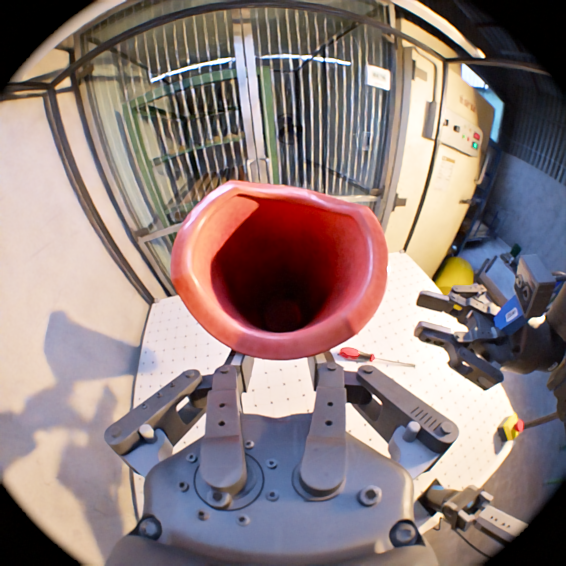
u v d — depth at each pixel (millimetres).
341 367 86
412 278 702
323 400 60
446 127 418
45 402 130
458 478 175
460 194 749
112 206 495
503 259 1766
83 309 338
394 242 955
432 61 208
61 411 163
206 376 88
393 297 641
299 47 257
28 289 157
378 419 63
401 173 639
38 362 150
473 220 1209
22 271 140
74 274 316
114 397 361
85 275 362
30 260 163
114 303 487
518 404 526
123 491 185
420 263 1172
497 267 1682
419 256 1107
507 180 1646
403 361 469
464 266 1185
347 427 368
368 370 79
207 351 546
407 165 609
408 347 497
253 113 416
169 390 68
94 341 357
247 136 471
